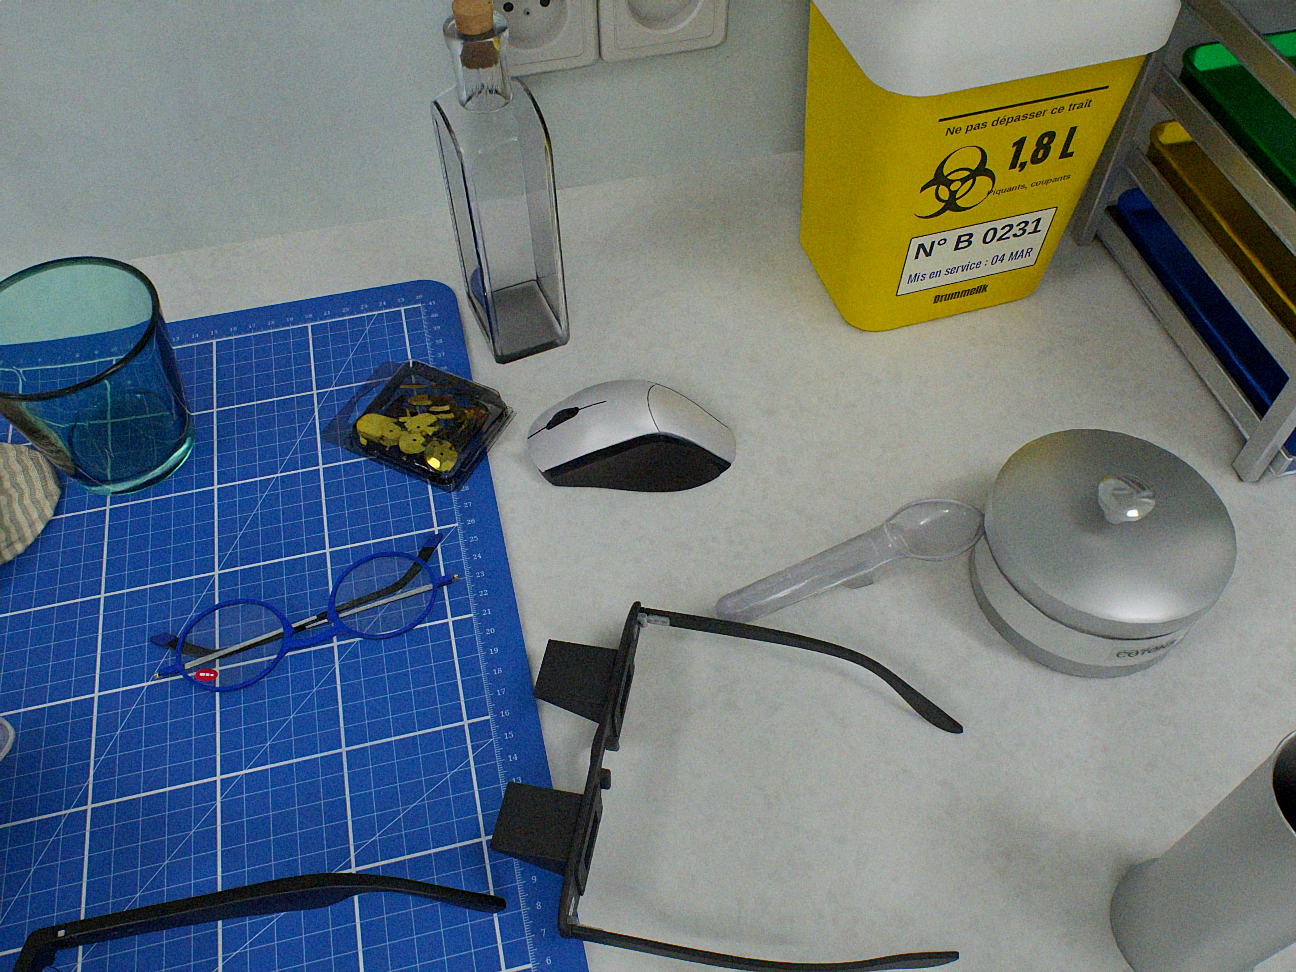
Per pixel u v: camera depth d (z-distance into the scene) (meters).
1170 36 0.530
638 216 0.655
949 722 0.452
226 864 0.427
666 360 0.586
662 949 0.384
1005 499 0.462
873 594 0.499
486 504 0.527
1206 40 0.698
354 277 0.626
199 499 0.531
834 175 0.550
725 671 0.477
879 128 0.487
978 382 0.574
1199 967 0.378
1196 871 0.354
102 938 0.376
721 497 0.532
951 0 0.438
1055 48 0.459
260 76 0.570
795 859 0.428
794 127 0.675
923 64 0.449
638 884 0.423
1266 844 0.315
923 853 0.429
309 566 0.508
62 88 0.551
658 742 0.458
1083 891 0.420
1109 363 0.581
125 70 0.551
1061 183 0.536
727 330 0.598
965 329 0.597
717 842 0.433
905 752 0.454
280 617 0.483
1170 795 0.442
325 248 0.641
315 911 0.416
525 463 0.546
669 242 0.641
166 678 0.474
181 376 0.579
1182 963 0.382
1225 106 0.515
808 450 0.548
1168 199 0.559
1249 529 0.517
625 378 0.578
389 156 0.625
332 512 0.525
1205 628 0.486
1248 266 0.525
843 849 0.430
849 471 0.540
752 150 0.681
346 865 0.426
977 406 0.564
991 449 0.547
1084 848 0.430
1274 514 0.522
